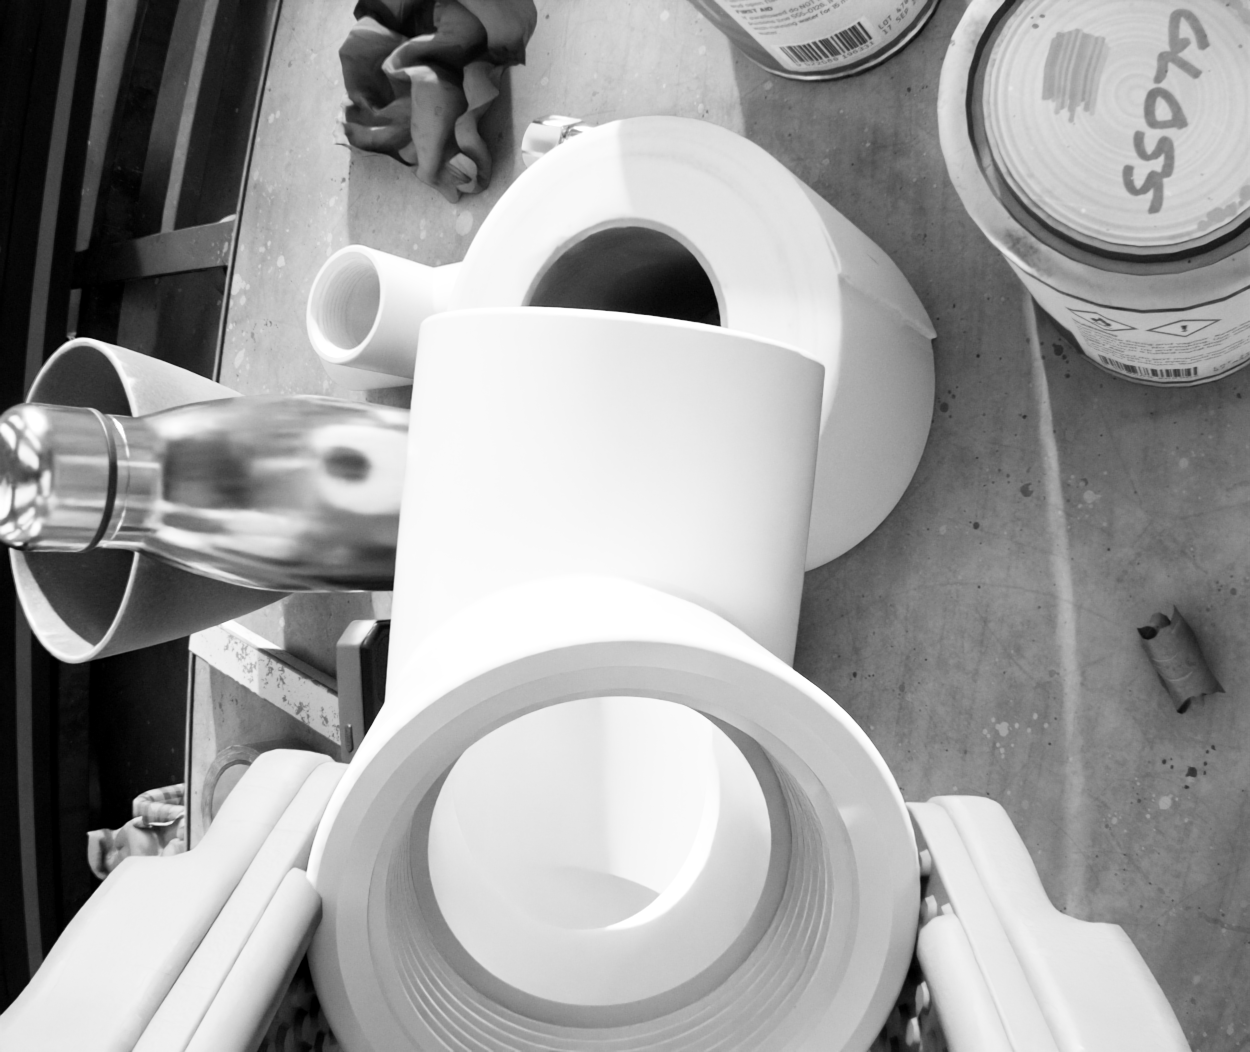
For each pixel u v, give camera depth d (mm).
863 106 380
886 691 372
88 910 67
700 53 423
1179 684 294
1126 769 319
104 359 444
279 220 586
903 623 369
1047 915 72
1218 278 202
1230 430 303
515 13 440
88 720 1973
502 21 437
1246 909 290
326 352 431
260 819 82
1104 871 321
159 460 276
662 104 434
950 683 358
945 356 362
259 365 590
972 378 356
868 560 378
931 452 365
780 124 401
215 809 555
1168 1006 61
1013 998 64
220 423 294
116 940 63
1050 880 332
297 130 582
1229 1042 288
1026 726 341
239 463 292
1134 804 317
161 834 885
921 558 366
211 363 1874
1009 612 347
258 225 599
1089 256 222
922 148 367
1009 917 72
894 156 373
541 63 474
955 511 359
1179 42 203
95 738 2125
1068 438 336
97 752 2120
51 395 456
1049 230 227
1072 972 65
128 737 2034
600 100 453
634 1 444
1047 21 222
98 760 2118
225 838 79
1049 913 73
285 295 579
